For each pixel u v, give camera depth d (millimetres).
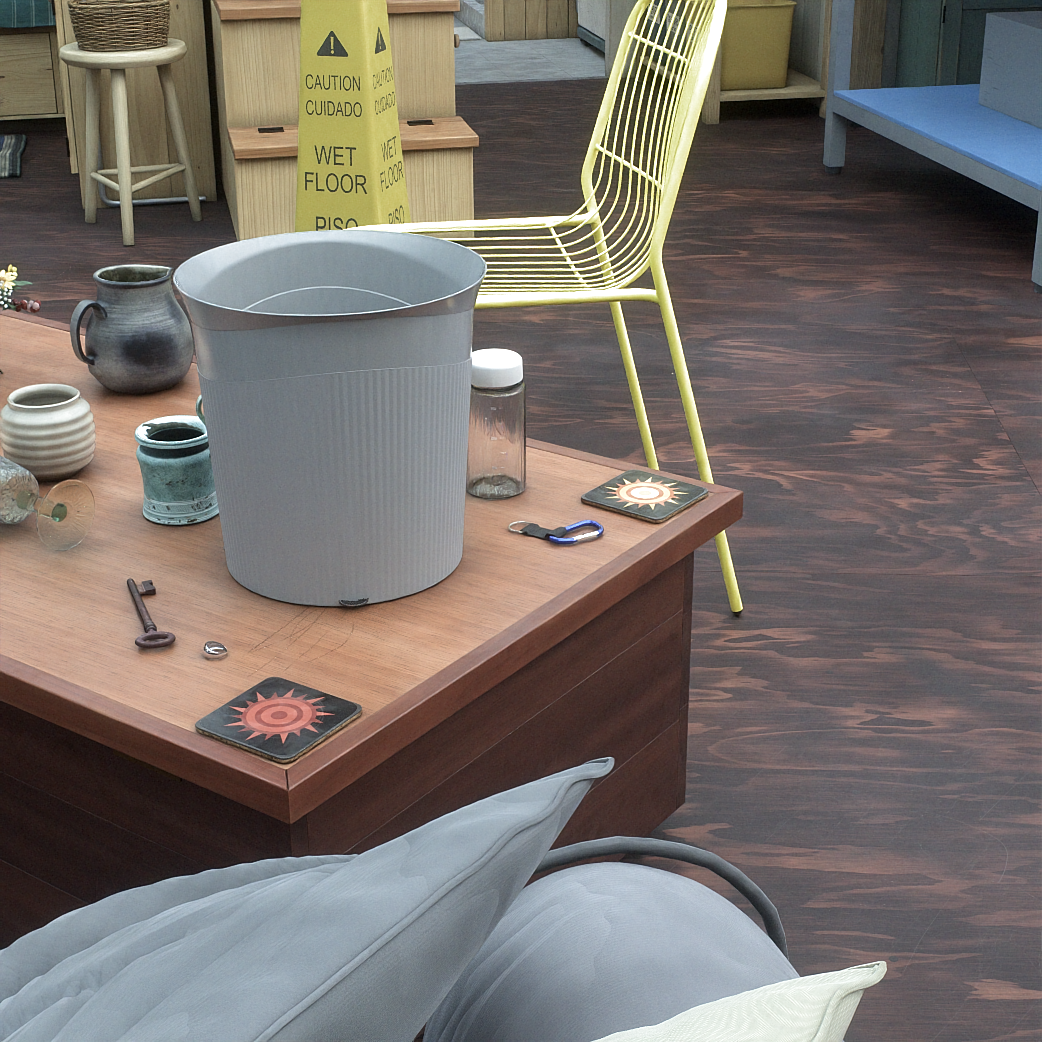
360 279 1749
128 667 1525
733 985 904
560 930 951
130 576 1691
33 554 1738
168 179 4750
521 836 822
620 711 1834
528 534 1770
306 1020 703
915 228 4486
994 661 2383
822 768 2139
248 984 716
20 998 832
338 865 868
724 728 2228
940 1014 1724
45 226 4567
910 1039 1691
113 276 2169
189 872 1517
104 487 1894
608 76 6494
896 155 5273
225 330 1534
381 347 1522
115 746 1456
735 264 4187
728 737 2208
